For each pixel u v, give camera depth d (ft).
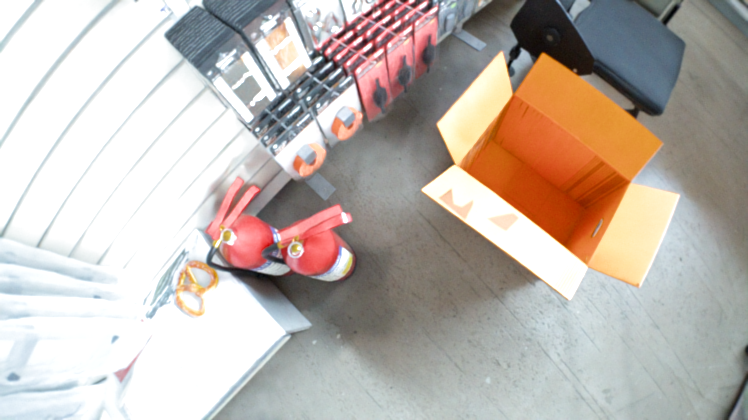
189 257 3.014
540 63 2.892
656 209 2.480
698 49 4.450
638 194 2.693
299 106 2.467
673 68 2.879
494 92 2.910
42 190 1.422
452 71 4.470
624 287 3.579
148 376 2.727
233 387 2.643
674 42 2.977
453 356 3.557
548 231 3.787
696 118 4.084
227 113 2.476
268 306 3.086
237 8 1.523
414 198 4.041
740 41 4.511
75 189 1.673
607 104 2.710
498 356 3.518
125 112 1.688
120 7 1.216
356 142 4.277
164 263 3.009
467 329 3.622
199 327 2.834
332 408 3.483
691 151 3.951
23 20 0.816
